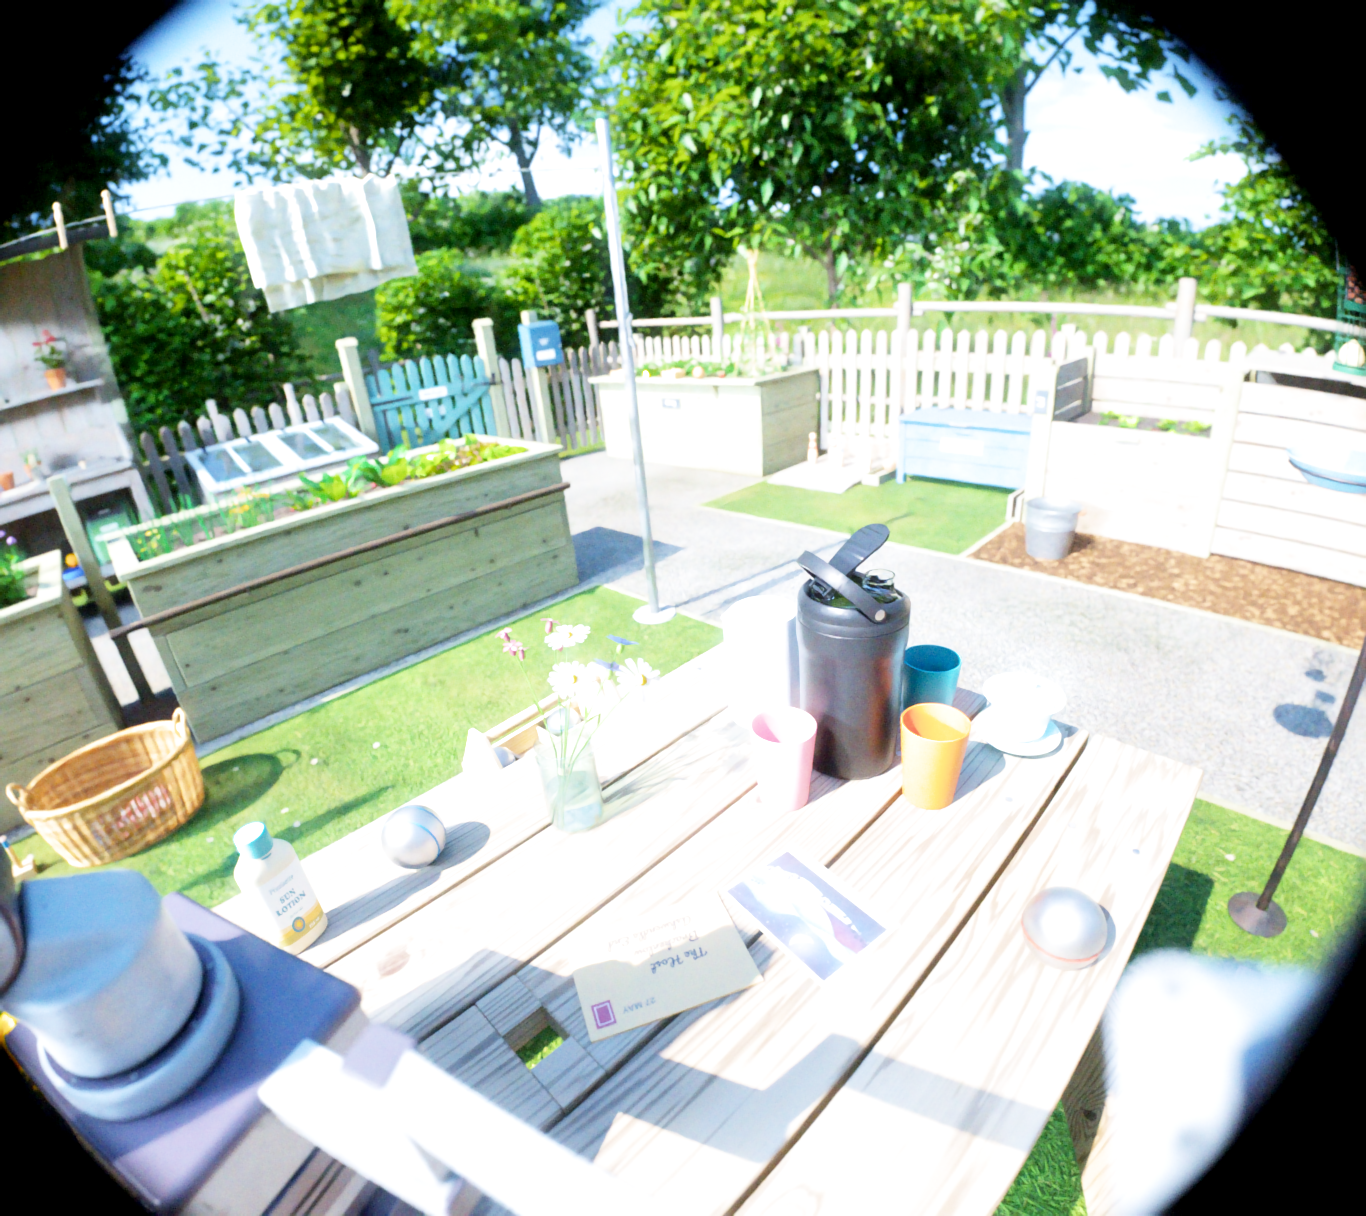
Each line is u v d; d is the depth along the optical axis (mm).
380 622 2751
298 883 650
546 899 708
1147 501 3118
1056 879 655
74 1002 280
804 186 7193
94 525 3602
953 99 5537
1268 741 1800
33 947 276
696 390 5093
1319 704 1908
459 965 640
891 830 748
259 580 2340
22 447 3462
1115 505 3239
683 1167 459
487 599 3075
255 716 2490
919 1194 421
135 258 14870
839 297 6387
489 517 2975
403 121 17413
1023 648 2439
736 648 904
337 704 2554
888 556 3362
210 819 1979
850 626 729
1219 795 1646
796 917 655
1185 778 755
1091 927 531
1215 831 1535
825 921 647
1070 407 3655
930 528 3656
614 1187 205
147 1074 304
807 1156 456
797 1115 485
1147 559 3026
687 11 5635
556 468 3150
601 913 685
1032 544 3161
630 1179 454
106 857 1801
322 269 1734
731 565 3458
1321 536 2589
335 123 17684
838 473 4723
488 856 773
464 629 3033
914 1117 471
